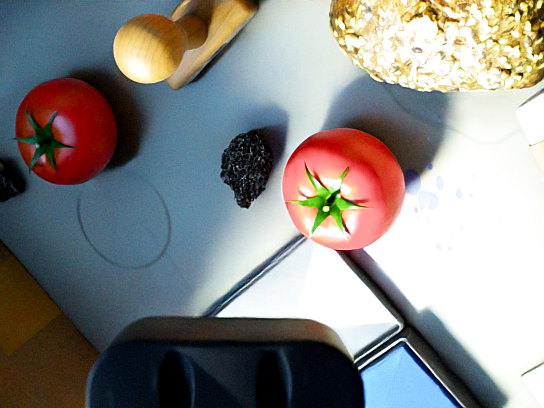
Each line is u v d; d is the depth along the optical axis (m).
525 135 0.406
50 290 0.547
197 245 0.494
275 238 0.475
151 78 0.388
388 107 0.427
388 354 0.460
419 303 0.457
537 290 0.430
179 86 0.446
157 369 0.144
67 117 0.444
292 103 0.444
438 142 0.423
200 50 0.434
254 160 0.440
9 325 0.510
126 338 0.146
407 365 0.456
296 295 0.479
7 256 0.543
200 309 0.509
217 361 0.144
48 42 0.484
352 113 0.435
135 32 0.380
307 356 0.144
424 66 0.381
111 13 0.464
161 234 0.501
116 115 0.484
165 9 0.451
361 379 0.145
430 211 0.437
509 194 0.419
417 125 0.424
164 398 0.146
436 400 0.457
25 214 0.533
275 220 0.471
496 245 0.430
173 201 0.490
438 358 0.460
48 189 0.520
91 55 0.477
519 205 0.419
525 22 0.356
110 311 0.534
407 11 0.369
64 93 0.447
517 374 0.450
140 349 0.143
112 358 0.143
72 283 0.538
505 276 0.434
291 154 0.454
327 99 0.437
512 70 0.373
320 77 0.434
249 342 0.144
